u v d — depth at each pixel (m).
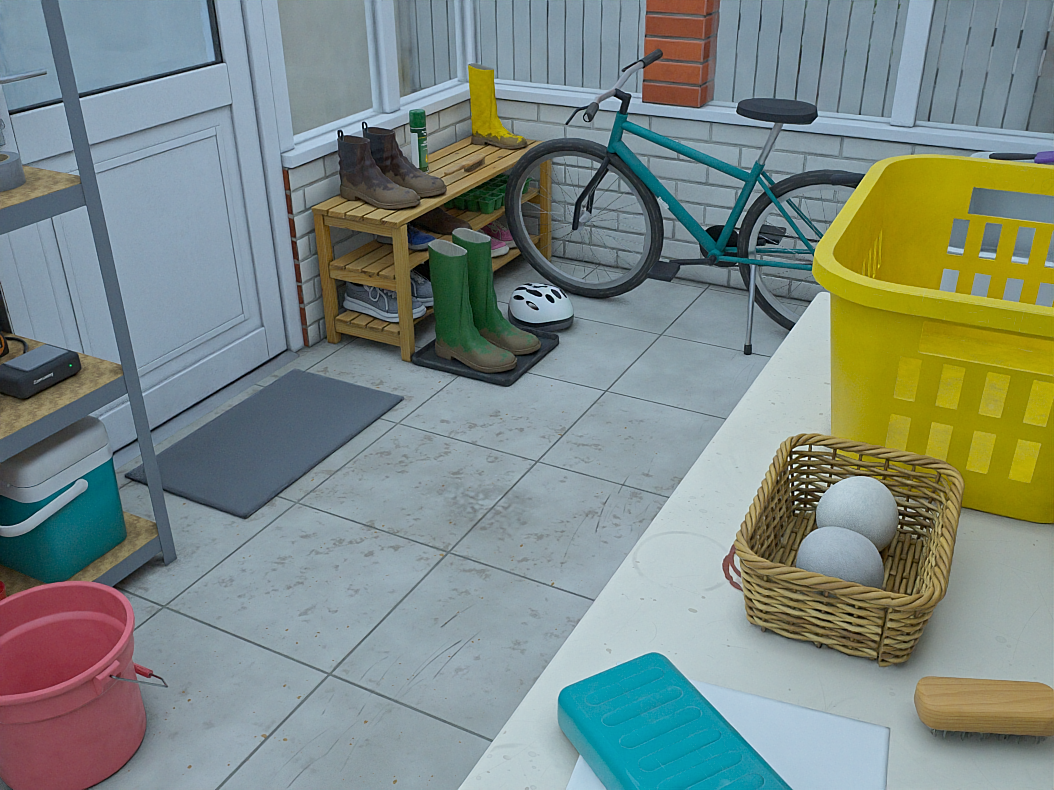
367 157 3.186
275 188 3.115
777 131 3.055
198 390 3.035
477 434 2.895
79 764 1.790
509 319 3.549
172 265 2.856
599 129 3.794
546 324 3.445
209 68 2.806
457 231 3.293
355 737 1.923
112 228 2.648
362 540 2.462
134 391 2.182
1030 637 0.817
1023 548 0.918
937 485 0.901
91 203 1.984
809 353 1.267
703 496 0.995
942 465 0.894
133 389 2.178
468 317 3.223
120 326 2.111
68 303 2.578
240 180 3.018
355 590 2.299
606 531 2.484
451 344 3.272
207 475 2.709
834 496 0.879
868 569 0.796
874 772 0.701
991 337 1.271
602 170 3.358
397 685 2.039
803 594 0.778
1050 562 0.900
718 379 3.172
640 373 3.214
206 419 2.987
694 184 3.707
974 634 0.820
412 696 2.013
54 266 2.519
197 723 1.958
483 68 3.754
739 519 0.961
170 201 2.800
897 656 0.781
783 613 0.800
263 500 2.599
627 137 3.750
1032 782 0.693
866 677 0.780
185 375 2.974
